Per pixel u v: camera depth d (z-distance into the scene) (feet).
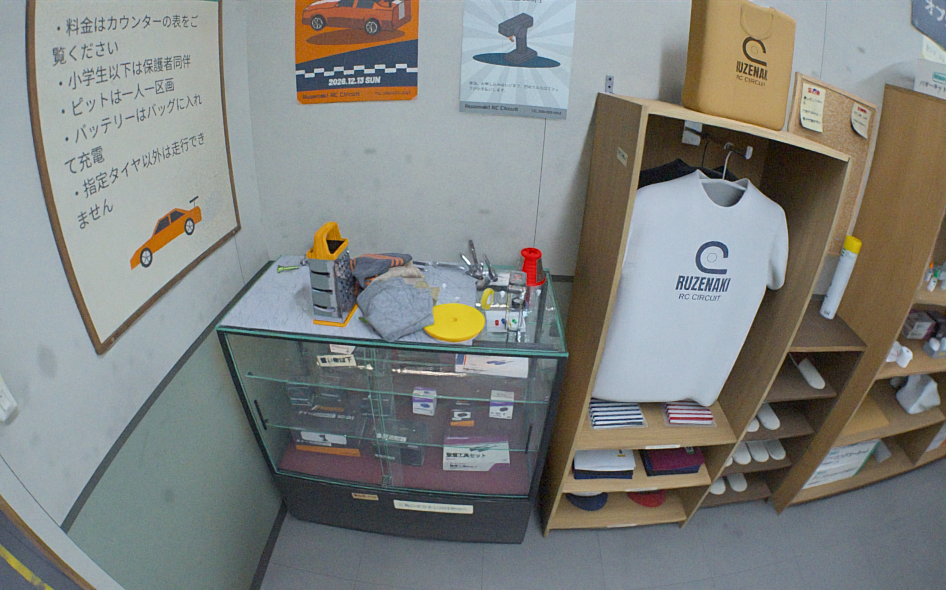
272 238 4.402
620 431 4.139
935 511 3.829
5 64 0.963
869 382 3.512
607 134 3.271
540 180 3.996
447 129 3.794
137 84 2.061
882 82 2.995
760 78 2.597
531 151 3.862
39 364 1.505
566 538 4.848
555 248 4.335
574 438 3.899
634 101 2.720
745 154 2.687
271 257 4.519
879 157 3.334
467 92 3.610
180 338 2.967
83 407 1.847
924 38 2.514
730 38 2.462
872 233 3.582
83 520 1.653
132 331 2.377
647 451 4.606
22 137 1.238
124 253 2.231
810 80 3.144
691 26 2.681
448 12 3.253
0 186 1.151
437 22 3.302
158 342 2.679
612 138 3.129
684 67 3.344
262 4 3.166
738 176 3.788
